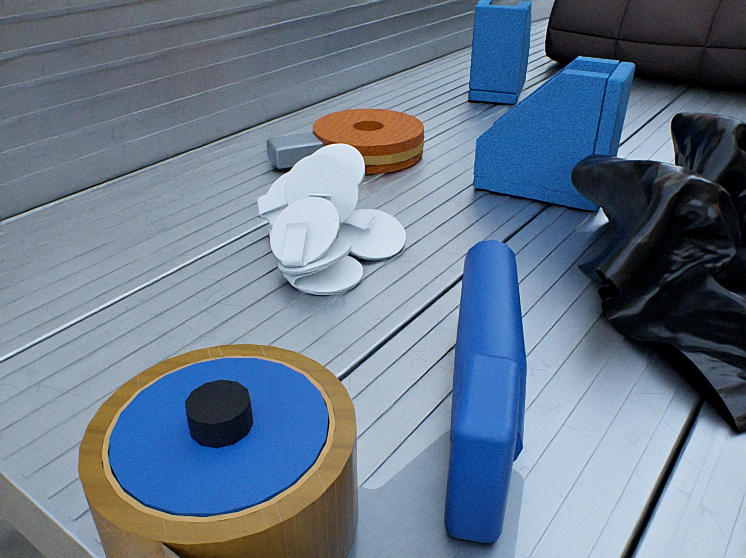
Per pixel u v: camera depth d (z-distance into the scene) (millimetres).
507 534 255
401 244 447
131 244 456
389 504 267
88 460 216
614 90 450
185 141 603
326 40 712
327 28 707
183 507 199
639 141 628
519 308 318
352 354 355
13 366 344
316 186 426
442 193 530
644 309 379
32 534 299
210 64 598
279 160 556
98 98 519
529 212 501
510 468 229
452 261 437
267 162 585
